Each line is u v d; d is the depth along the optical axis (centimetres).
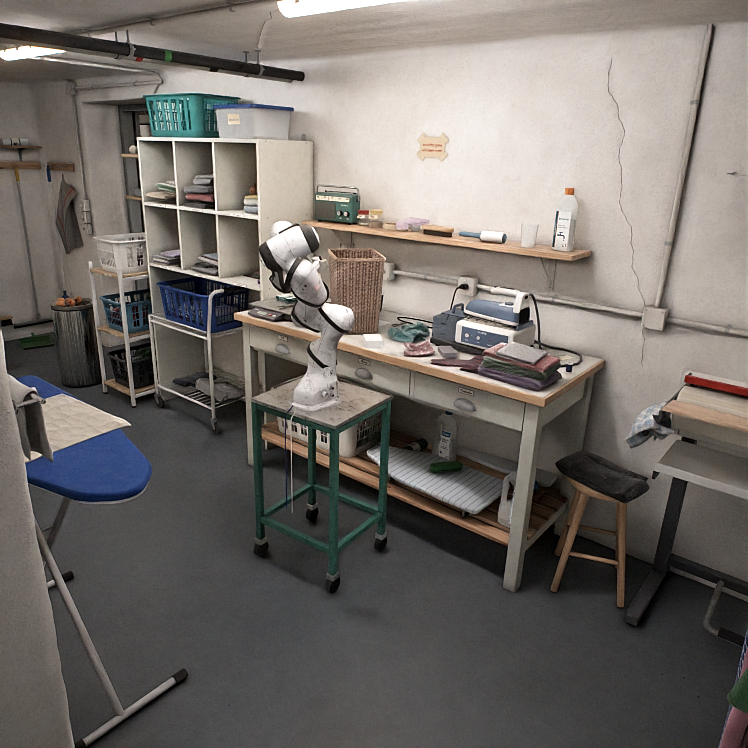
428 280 312.7
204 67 293.3
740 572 251.3
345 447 313.0
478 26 232.3
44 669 140.0
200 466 345.1
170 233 404.3
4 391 119.8
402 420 347.0
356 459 313.6
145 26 236.4
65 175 517.6
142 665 211.4
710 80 216.5
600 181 248.6
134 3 212.9
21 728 139.1
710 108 218.6
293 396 241.2
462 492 269.6
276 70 315.4
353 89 313.1
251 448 343.7
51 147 521.5
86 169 494.8
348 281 277.9
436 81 283.3
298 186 336.4
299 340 297.1
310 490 291.9
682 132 225.9
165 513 299.7
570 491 282.6
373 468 305.2
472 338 261.6
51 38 231.1
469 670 214.0
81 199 505.6
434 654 220.4
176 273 415.0
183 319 386.0
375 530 292.0
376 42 273.7
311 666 213.5
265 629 229.3
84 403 201.7
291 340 300.7
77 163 501.2
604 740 189.4
